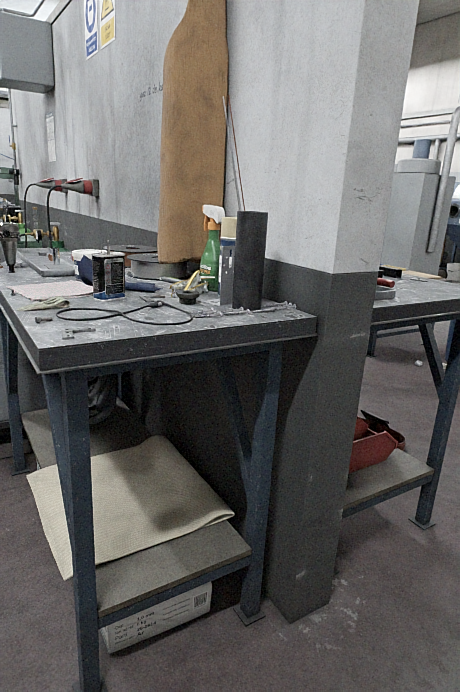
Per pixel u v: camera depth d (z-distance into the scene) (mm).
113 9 1910
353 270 1056
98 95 2196
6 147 6091
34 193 3803
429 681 1193
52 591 1395
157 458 1617
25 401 2087
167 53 1248
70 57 2509
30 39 2712
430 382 3211
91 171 2426
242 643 1266
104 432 1815
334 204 995
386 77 948
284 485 1273
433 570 1557
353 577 1509
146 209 1866
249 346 1052
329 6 943
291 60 1056
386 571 1542
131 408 2319
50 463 1593
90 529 970
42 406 2134
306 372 1138
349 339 1116
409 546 1660
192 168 1304
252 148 1219
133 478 1523
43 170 3412
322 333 1073
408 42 951
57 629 1276
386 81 951
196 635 1282
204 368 1597
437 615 1387
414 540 1691
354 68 908
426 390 3068
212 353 1004
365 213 1025
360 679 1188
